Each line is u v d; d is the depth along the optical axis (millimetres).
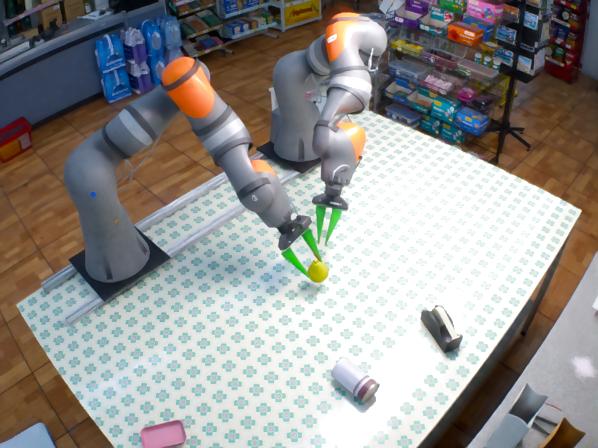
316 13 6105
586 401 1250
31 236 3137
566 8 4619
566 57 4916
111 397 1332
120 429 1255
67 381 1363
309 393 1353
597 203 3313
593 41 4863
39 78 4038
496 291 1614
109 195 1439
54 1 4920
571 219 1887
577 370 1338
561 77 4976
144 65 4567
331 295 1624
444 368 1399
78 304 1597
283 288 1650
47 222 3246
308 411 1310
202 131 1414
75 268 1692
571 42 4710
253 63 5141
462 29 2939
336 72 1559
